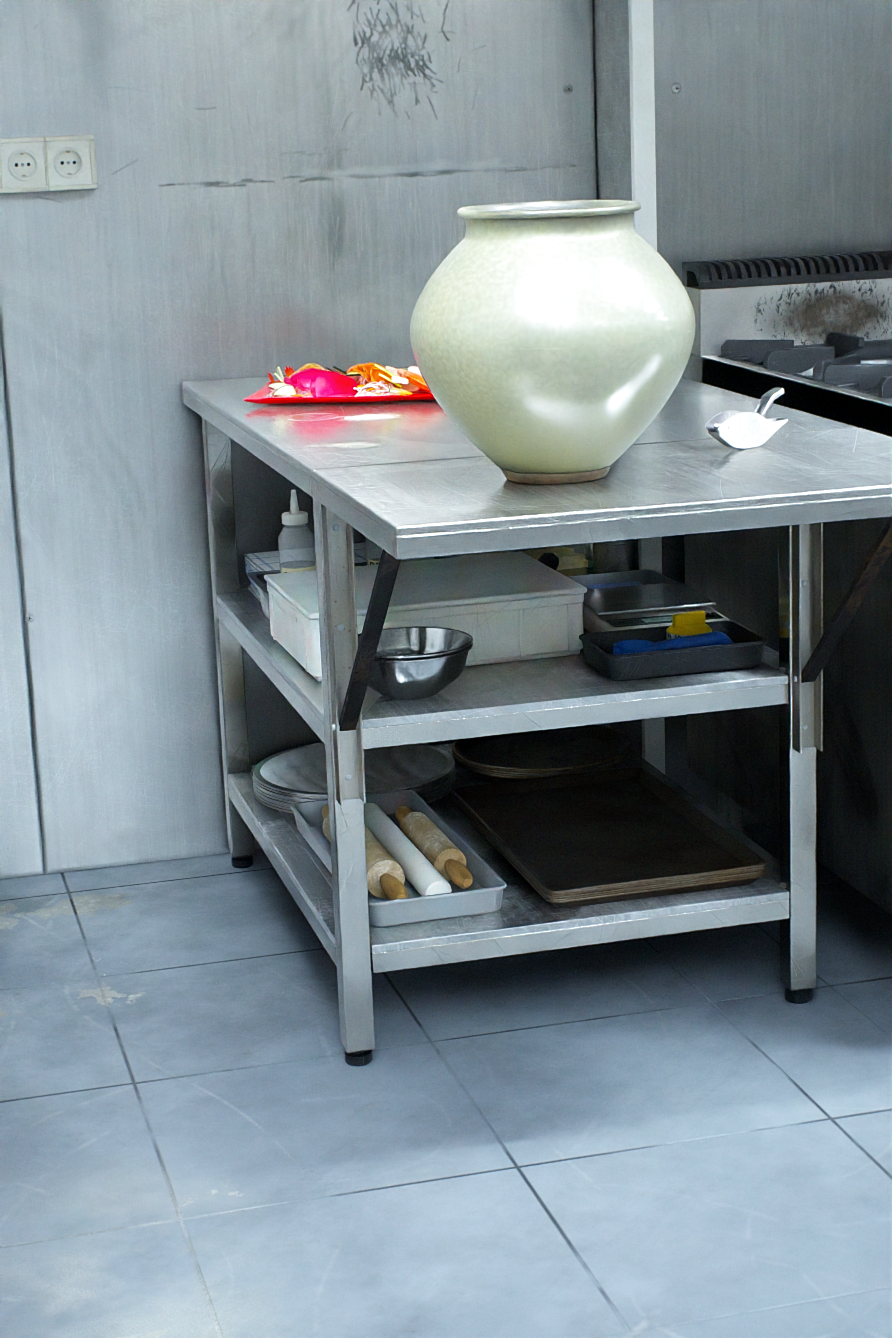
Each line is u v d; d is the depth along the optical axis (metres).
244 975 3.468
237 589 3.847
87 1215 2.729
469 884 3.236
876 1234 2.610
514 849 3.401
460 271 2.575
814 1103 2.956
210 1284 2.557
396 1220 2.687
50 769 3.924
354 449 2.983
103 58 3.695
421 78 3.832
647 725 3.974
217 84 3.749
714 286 3.648
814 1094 2.980
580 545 4.004
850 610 2.995
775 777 3.540
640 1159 2.817
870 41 3.828
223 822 4.024
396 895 3.170
